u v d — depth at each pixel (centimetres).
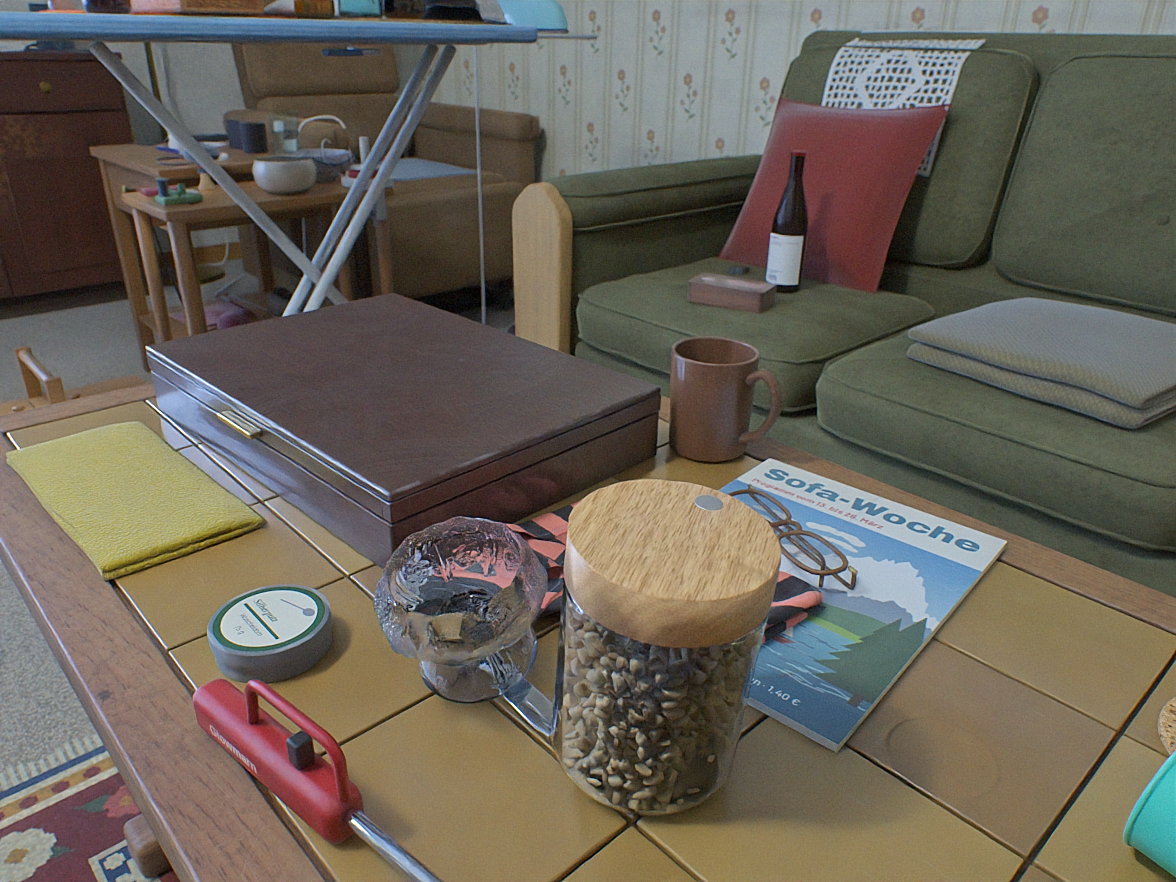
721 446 78.1
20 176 267.4
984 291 169.5
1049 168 158.7
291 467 68.4
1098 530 110.0
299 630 52.5
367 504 61.0
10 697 124.2
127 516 66.5
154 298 189.0
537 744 47.6
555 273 174.3
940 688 52.3
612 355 173.9
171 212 164.6
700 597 36.2
